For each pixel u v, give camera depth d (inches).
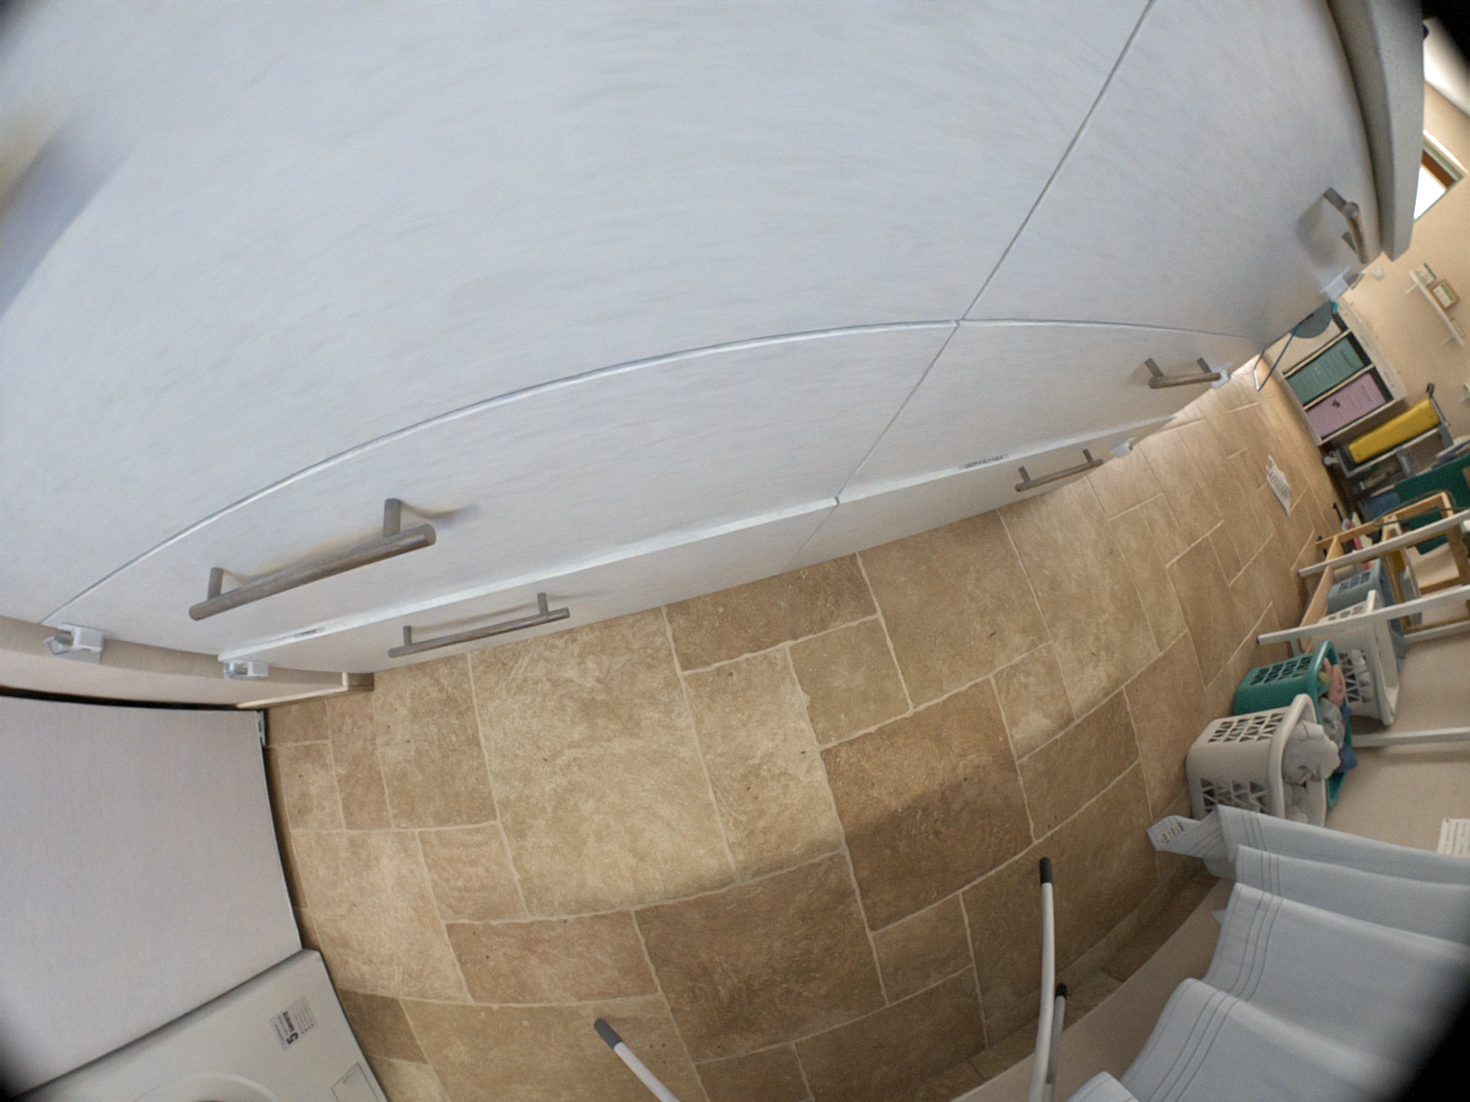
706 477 11.52
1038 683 26.72
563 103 2.59
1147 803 21.87
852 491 16.35
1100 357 9.79
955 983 18.03
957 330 7.59
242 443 4.51
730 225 4.48
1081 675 26.77
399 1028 14.98
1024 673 27.07
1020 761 24.60
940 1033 16.18
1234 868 10.29
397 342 4.48
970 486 20.31
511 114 2.53
